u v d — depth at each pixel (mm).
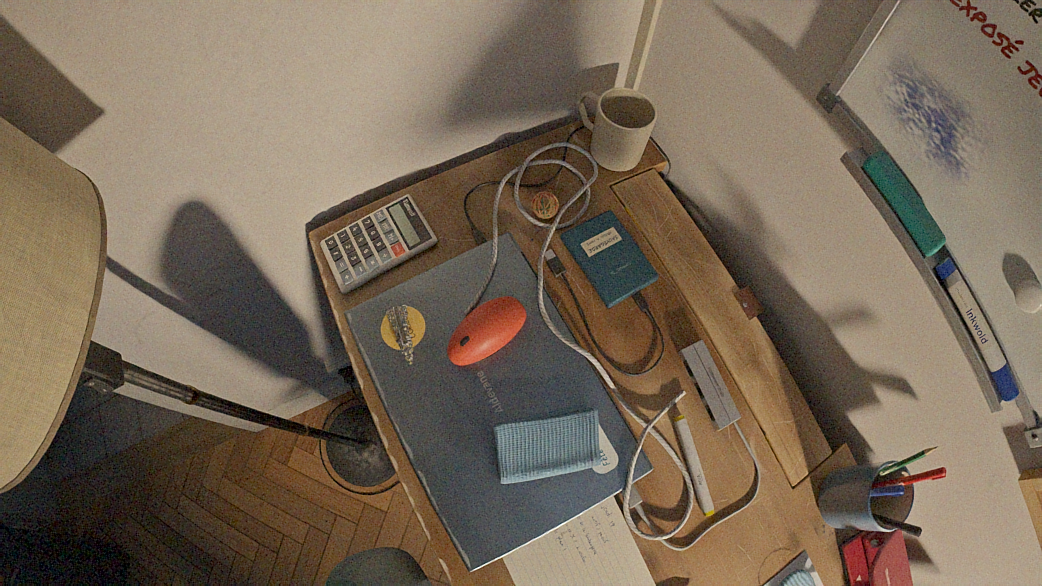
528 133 666
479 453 462
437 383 490
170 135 364
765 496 457
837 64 322
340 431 1169
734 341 530
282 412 1133
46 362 174
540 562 436
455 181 614
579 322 539
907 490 366
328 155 514
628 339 531
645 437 488
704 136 559
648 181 616
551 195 570
